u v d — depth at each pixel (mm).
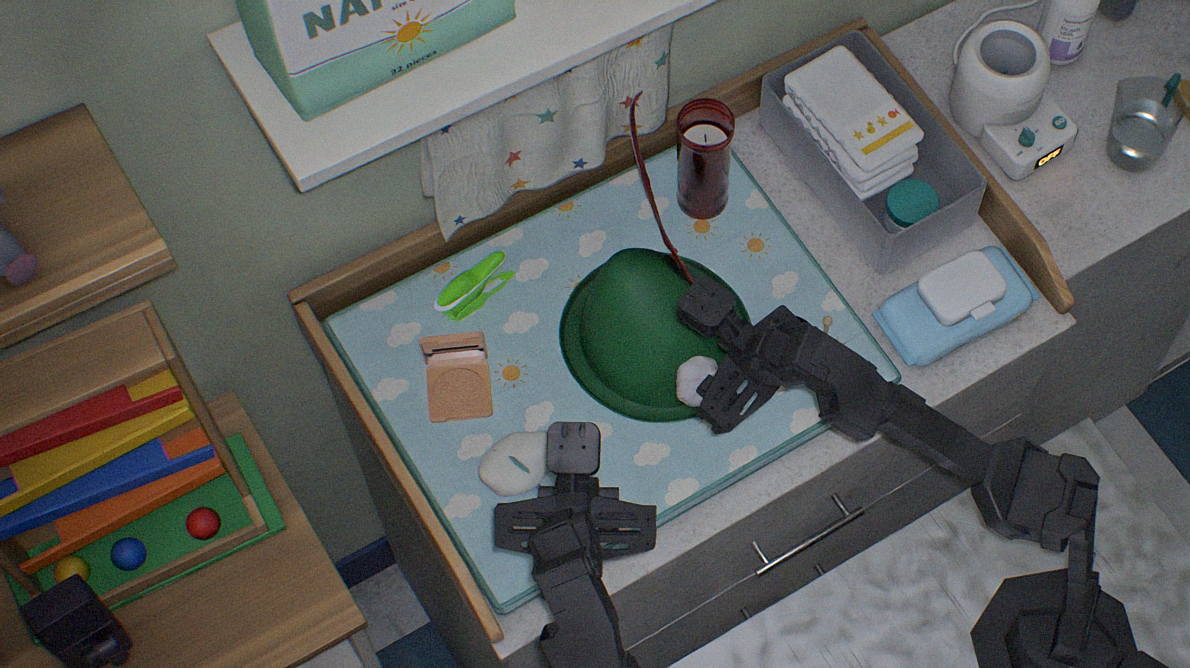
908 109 2264
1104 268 2340
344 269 2057
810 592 2121
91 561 2005
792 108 2266
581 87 1947
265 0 1441
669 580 2108
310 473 2476
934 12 2425
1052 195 2298
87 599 1822
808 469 2076
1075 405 2866
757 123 2306
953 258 2236
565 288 2124
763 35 2241
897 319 2136
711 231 2180
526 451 1943
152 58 1622
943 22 2418
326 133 1597
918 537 2169
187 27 1616
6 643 1964
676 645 2368
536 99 1908
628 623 2151
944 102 2353
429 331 2077
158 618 1995
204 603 2008
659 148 2248
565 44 1671
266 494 2064
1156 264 2474
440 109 1621
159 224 1825
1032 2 2443
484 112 1866
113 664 1965
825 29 2323
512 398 2045
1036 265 2198
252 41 1582
